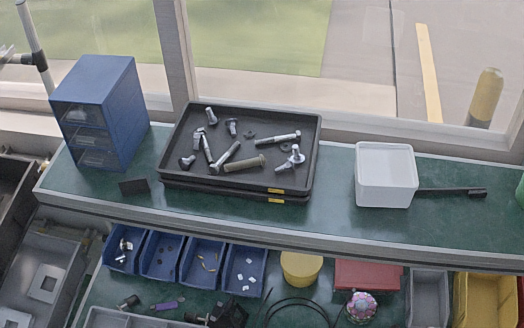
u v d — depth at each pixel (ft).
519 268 2.644
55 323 4.276
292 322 3.799
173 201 3.002
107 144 3.075
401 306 3.850
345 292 3.981
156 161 3.259
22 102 4.426
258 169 3.031
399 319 3.763
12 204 3.476
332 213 2.903
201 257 4.244
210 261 4.232
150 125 3.529
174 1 3.290
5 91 4.488
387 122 3.945
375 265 3.962
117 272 4.166
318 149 3.300
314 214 2.902
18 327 4.336
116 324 3.775
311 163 2.940
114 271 4.173
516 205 2.875
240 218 2.896
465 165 3.150
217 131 3.295
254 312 3.876
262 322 3.807
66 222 5.417
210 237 3.002
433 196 2.966
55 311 4.233
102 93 2.794
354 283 3.851
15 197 3.512
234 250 4.229
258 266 4.185
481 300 3.804
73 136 3.145
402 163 2.892
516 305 3.342
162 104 4.193
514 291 3.436
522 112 3.416
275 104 4.423
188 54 3.780
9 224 3.484
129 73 3.040
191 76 4.078
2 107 4.553
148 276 4.000
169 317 3.847
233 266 4.191
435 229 2.781
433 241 2.719
